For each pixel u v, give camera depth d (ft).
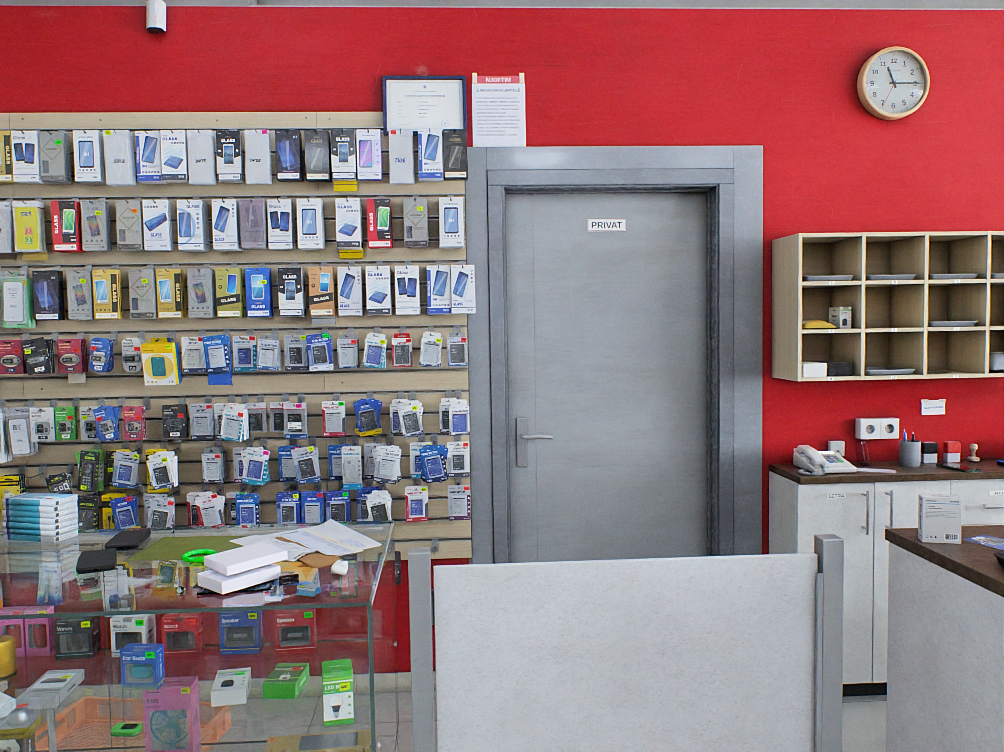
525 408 11.115
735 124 10.717
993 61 10.863
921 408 11.094
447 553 10.774
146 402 10.426
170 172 9.975
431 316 10.575
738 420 10.935
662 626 6.218
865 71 10.624
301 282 10.143
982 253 10.259
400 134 10.157
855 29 10.732
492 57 10.486
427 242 10.345
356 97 10.419
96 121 10.192
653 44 10.594
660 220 11.066
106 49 10.210
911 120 10.848
